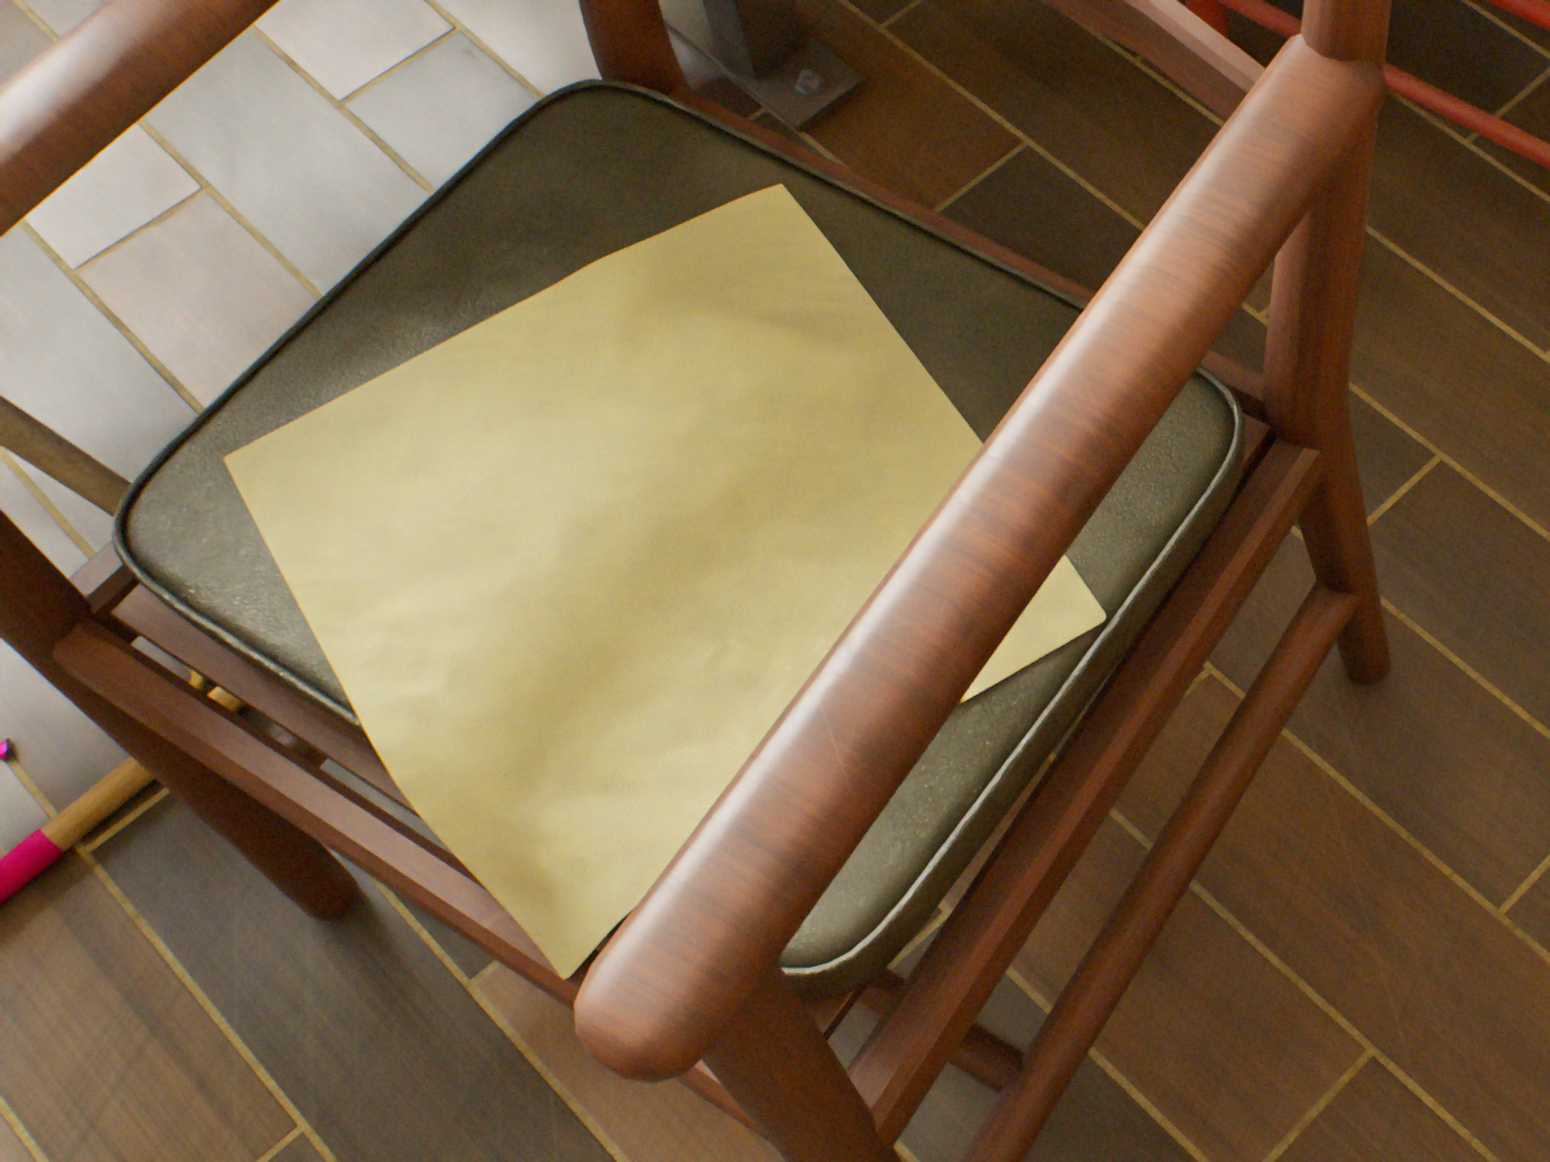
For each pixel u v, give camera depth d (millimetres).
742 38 1712
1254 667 1475
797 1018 768
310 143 1738
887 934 908
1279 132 859
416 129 1746
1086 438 787
